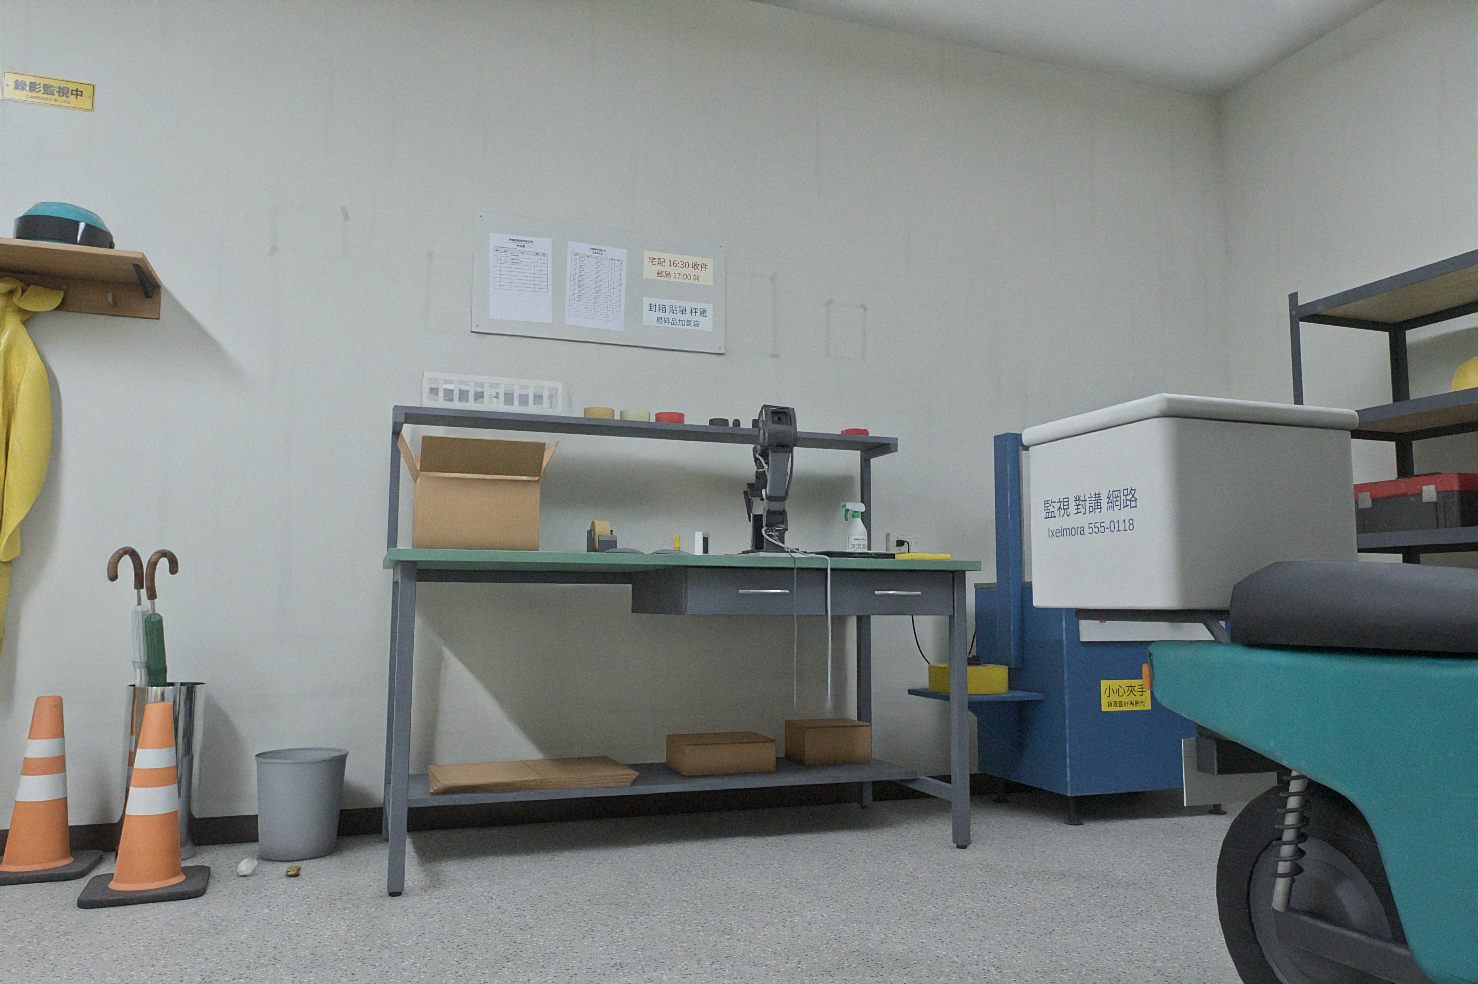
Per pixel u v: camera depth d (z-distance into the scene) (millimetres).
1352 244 4092
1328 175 4208
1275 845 1681
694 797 3636
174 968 2079
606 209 3744
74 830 3020
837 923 2385
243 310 3310
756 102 3986
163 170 3273
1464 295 3479
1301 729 1482
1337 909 1554
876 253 4097
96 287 3163
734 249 3896
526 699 3484
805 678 3823
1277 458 1767
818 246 4014
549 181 3684
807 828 3390
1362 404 4021
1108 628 3525
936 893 2637
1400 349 3815
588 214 3720
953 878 2782
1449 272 3139
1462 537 3069
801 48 4074
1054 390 4315
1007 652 3694
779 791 3741
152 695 2923
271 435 3301
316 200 3416
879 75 4181
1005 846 3155
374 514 3381
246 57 3387
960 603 3191
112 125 3237
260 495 3274
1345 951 1489
